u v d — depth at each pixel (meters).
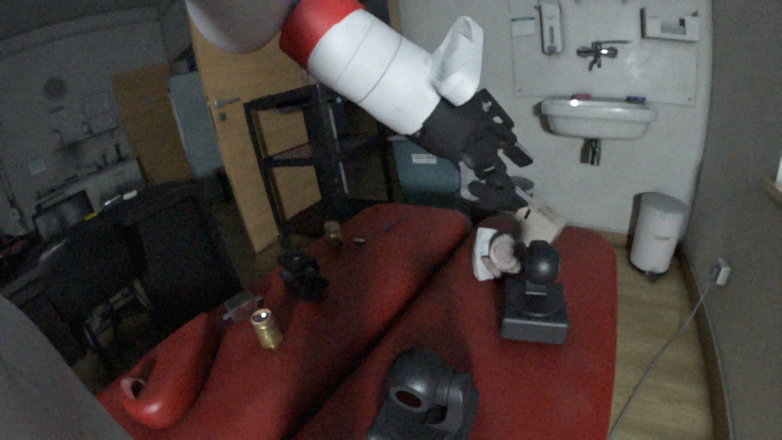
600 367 0.337
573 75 1.382
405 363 0.243
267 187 1.971
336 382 0.427
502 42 1.512
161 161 3.886
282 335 0.452
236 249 2.351
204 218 1.406
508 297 0.419
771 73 0.472
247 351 0.447
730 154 0.837
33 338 0.056
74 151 2.884
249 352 0.445
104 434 0.081
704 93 1.014
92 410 0.079
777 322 0.450
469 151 0.275
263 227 2.229
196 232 1.434
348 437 0.310
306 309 0.527
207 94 1.667
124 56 3.134
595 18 1.174
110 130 3.254
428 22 1.677
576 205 1.700
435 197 1.784
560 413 0.292
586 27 1.223
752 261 0.639
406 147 1.717
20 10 1.423
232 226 2.842
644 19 0.999
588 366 0.339
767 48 0.461
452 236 0.731
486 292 0.500
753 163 0.656
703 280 1.027
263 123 2.104
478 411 0.315
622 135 1.091
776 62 0.431
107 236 0.937
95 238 0.888
